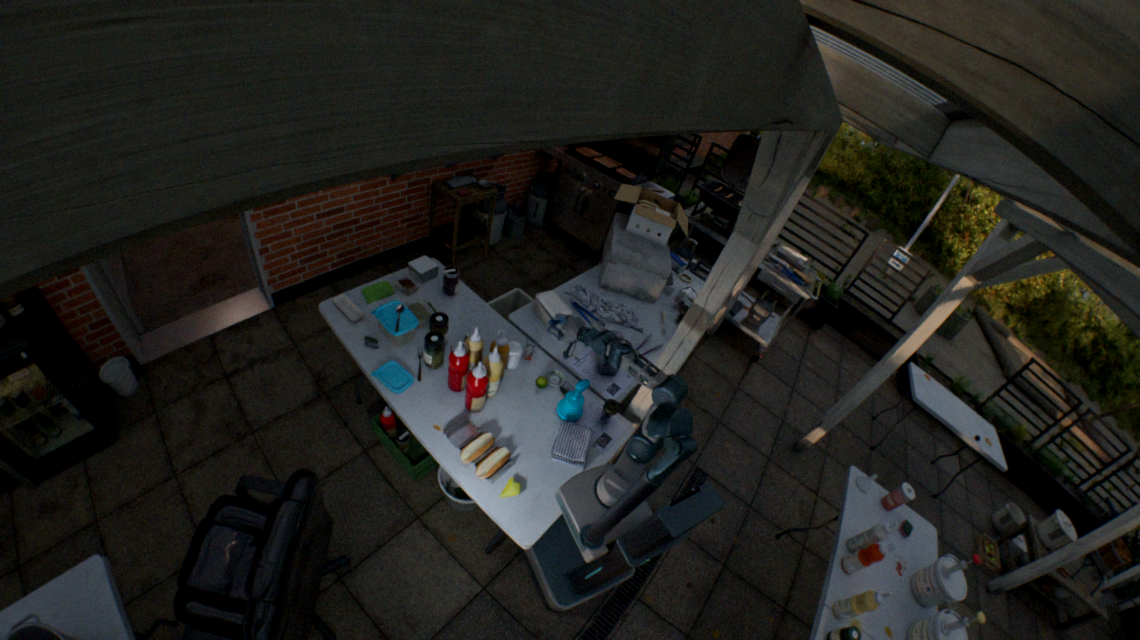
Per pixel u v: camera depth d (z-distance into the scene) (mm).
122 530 1098
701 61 124
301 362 2211
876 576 1333
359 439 1984
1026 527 2138
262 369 2068
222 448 1628
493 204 3270
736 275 1252
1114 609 1755
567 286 2381
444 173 3130
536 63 70
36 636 344
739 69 158
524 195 4219
